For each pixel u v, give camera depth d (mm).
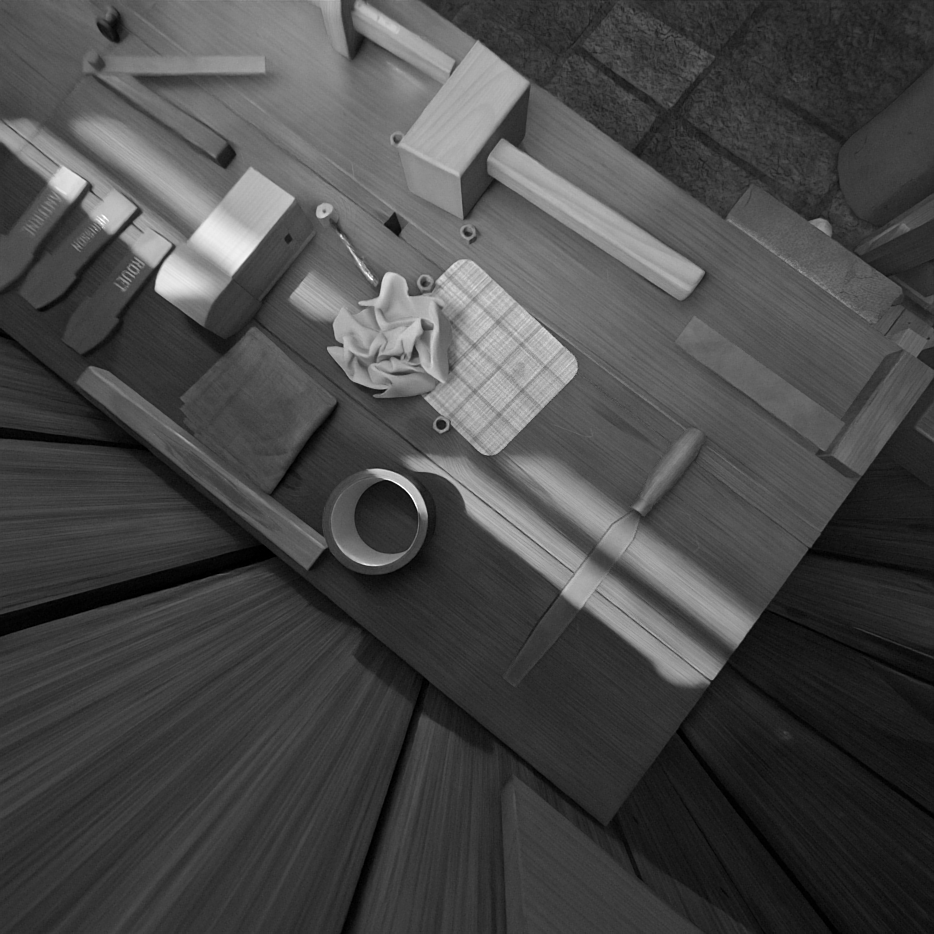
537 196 373
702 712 964
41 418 331
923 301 1108
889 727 639
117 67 403
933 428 520
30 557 216
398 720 307
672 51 1347
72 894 127
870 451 371
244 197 361
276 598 336
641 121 1329
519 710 374
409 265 405
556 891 238
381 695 319
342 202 410
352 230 408
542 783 369
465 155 349
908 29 1349
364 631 385
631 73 1342
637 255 363
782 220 406
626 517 372
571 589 371
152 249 402
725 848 536
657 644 378
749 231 406
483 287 401
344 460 392
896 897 517
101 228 403
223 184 412
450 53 421
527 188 372
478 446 390
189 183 413
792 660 855
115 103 419
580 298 401
